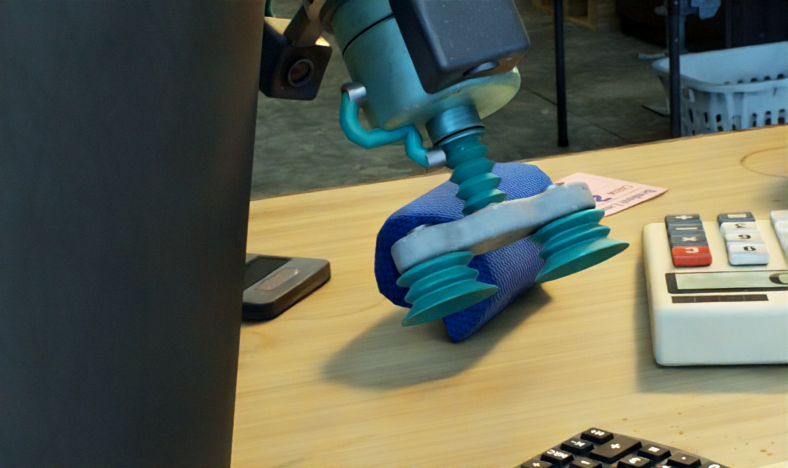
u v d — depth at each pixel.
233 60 0.484
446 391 0.655
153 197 0.465
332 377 0.676
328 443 0.616
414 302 0.554
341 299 0.764
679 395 0.638
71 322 0.456
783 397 0.630
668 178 0.917
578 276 0.774
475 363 0.681
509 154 4.646
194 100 0.470
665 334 0.654
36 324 0.450
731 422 0.611
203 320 0.495
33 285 0.447
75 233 0.449
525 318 0.726
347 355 0.698
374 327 0.727
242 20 0.485
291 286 0.758
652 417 0.620
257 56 0.506
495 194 0.563
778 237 0.745
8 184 0.436
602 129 4.844
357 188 0.937
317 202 0.915
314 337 0.720
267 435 0.626
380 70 0.559
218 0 0.470
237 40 0.485
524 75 5.590
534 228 0.566
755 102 4.094
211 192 0.486
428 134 0.574
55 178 0.442
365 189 0.934
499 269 0.688
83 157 0.445
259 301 0.741
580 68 5.639
